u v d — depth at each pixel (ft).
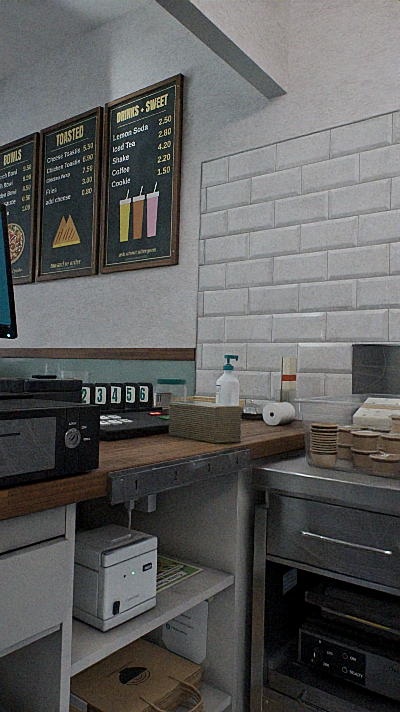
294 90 5.840
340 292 5.439
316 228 5.623
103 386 4.301
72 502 2.465
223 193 6.375
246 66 5.394
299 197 5.768
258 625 3.715
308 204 5.694
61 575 2.431
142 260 7.088
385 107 5.221
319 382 5.543
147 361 7.028
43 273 8.386
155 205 6.980
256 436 4.130
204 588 3.498
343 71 5.500
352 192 5.397
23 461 2.229
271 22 5.587
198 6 4.550
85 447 2.509
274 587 3.812
